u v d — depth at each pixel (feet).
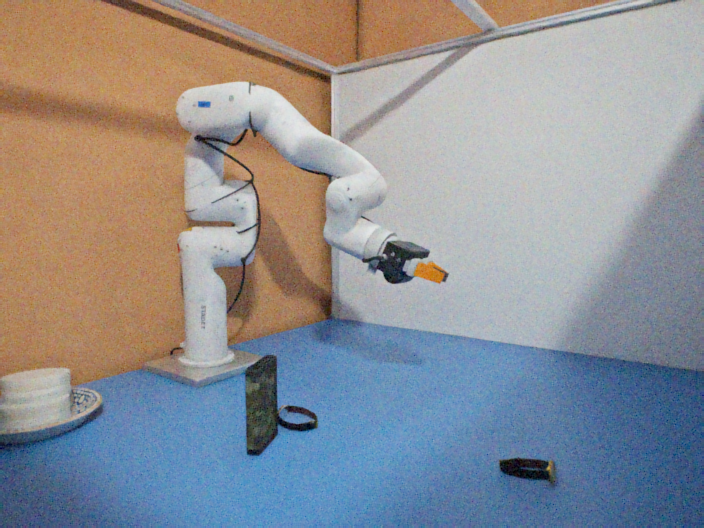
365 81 5.101
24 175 3.042
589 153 3.883
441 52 4.571
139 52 3.620
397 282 2.807
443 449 2.332
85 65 3.306
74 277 3.330
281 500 1.898
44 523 1.732
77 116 3.285
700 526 1.714
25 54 3.003
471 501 1.890
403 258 2.686
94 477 2.057
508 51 4.201
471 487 1.992
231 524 1.742
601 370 3.577
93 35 3.337
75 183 3.301
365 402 2.948
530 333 4.273
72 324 3.336
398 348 4.222
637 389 3.161
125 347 3.664
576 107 3.913
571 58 3.906
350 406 2.883
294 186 5.101
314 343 4.394
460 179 4.555
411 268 2.707
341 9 5.579
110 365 3.575
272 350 4.149
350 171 3.140
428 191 4.763
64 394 2.596
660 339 3.683
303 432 2.522
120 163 3.553
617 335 3.860
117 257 3.575
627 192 3.743
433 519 1.775
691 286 3.540
